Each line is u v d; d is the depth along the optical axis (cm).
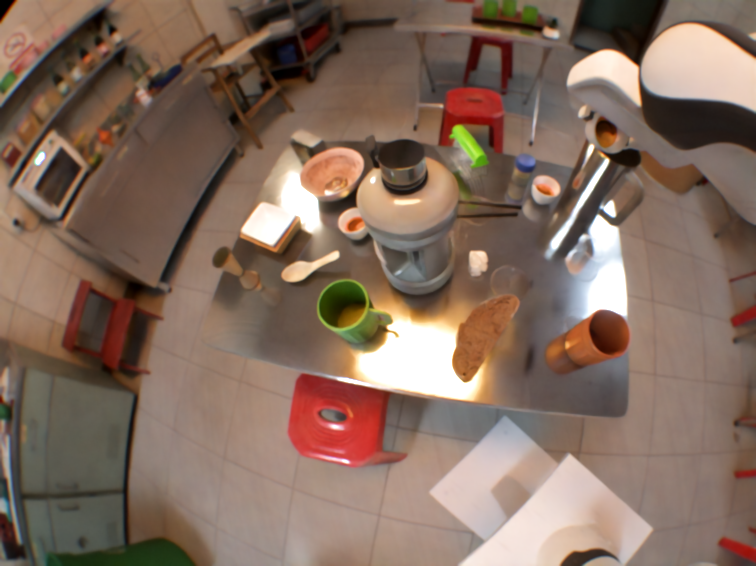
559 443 113.2
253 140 168.5
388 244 37.6
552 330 52.6
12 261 42.3
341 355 51.6
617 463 108.4
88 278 99.0
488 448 112.6
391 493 108.0
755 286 136.1
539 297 54.7
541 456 110.6
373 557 98.0
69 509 48.3
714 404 113.3
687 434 109.7
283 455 112.5
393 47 226.1
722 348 123.2
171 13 77.5
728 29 5.6
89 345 103.2
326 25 192.2
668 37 9.0
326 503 106.0
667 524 94.9
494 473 109.1
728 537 84.5
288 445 114.1
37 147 39.7
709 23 6.4
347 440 74.4
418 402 120.5
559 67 213.6
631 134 29.1
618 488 104.4
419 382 50.0
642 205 154.6
